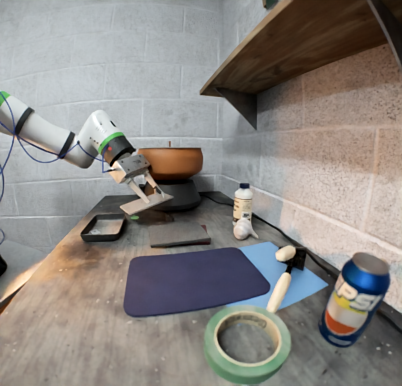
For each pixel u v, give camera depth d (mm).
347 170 304
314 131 384
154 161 611
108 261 349
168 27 769
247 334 197
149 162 618
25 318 165
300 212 450
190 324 216
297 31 219
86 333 176
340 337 144
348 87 269
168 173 624
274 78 444
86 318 200
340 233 323
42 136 448
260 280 301
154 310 232
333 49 240
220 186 1052
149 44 773
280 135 515
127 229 513
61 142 492
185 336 196
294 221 478
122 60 762
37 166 766
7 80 593
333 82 302
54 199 829
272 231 517
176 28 780
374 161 245
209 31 824
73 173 831
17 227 787
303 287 276
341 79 281
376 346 130
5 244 550
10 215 762
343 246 313
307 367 136
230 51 786
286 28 218
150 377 136
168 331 202
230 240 467
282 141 509
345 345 140
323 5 144
